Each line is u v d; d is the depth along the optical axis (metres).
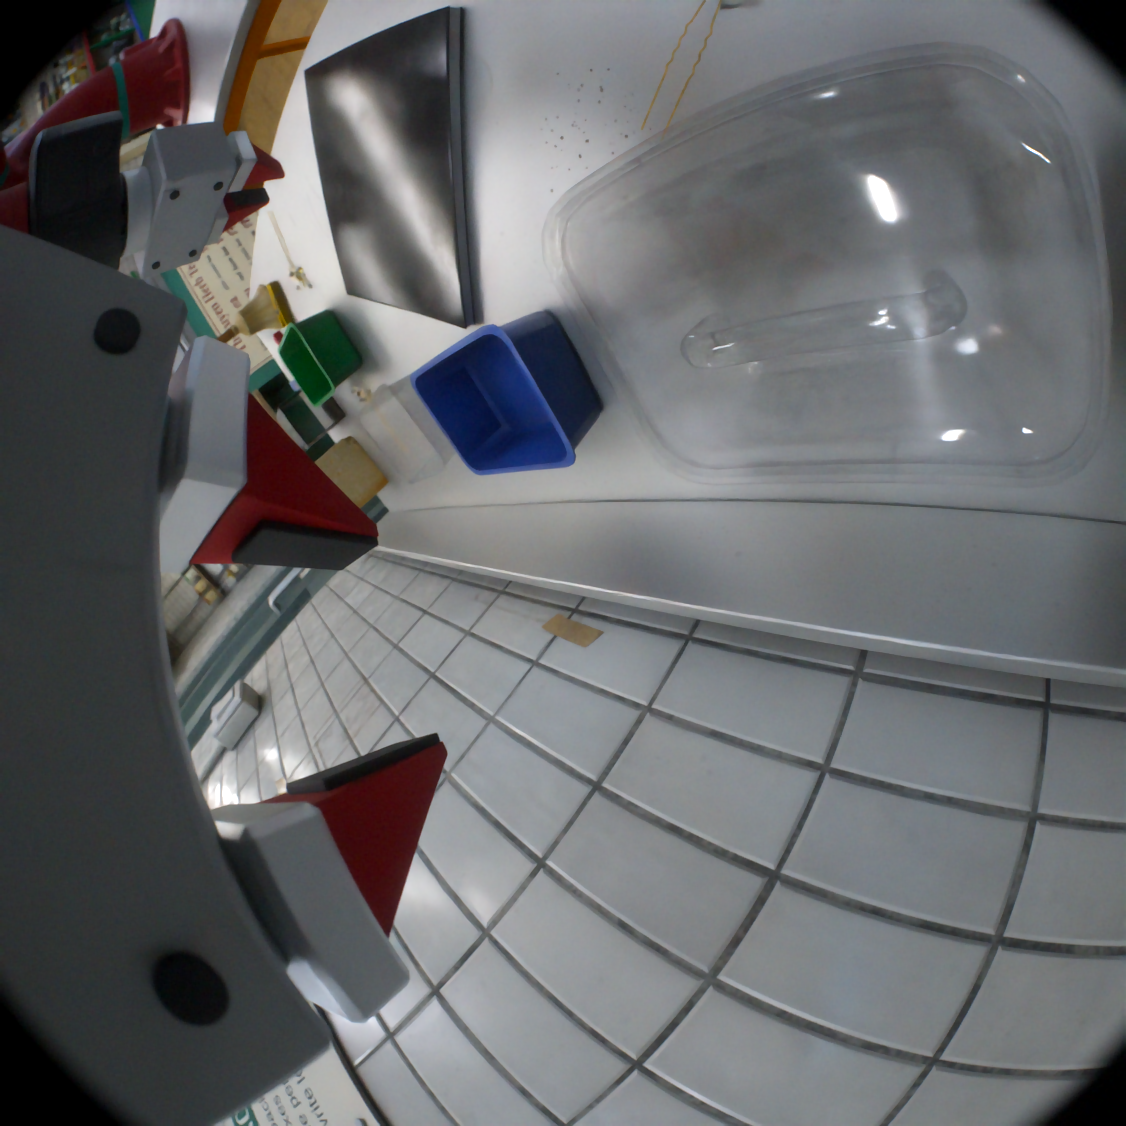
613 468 0.307
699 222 0.140
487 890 0.168
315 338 0.342
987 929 0.054
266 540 0.058
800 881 0.113
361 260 0.254
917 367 0.128
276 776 0.337
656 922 0.127
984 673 0.123
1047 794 0.071
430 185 0.173
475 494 0.478
